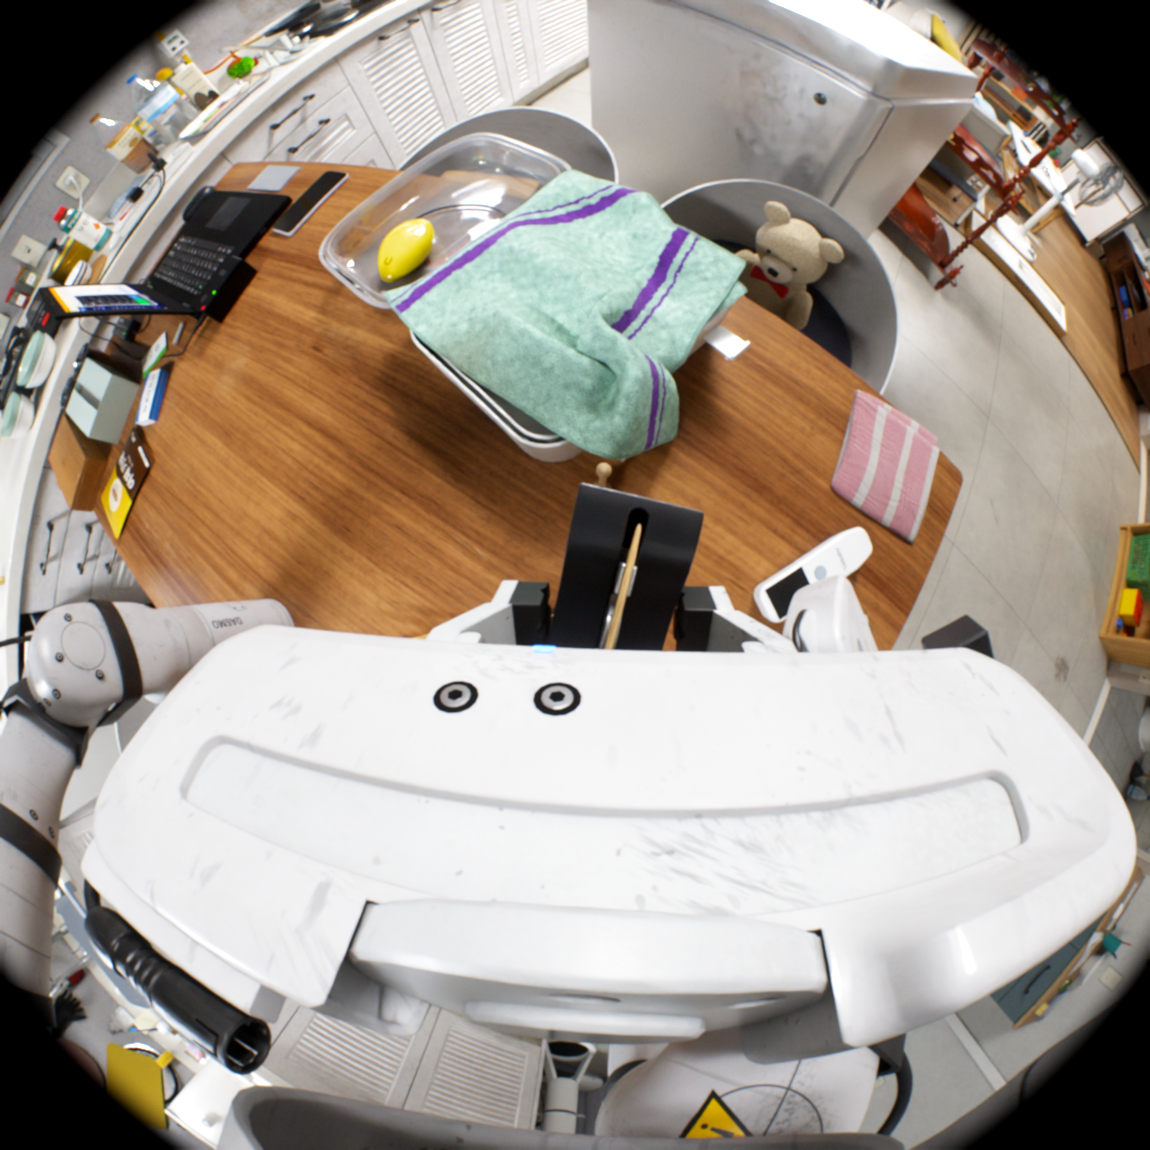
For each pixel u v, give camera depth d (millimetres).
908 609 424
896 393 1110
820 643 182
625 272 372
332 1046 740
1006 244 966
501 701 71
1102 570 1036
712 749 60
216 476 471
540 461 445
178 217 480
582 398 349
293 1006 808
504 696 72
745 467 432
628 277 371
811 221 541
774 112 405
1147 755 949
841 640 175
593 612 124
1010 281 1028
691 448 435
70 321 409
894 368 1107
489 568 450
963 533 1106
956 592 1113
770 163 528
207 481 472
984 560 1101
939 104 247
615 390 346
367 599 459
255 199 442
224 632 346
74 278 363
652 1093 54
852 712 63
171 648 272
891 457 412
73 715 162
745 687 71
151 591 485
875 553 425
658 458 438
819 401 425
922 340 1093
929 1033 788
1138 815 803
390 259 399
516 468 446
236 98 349
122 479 469
